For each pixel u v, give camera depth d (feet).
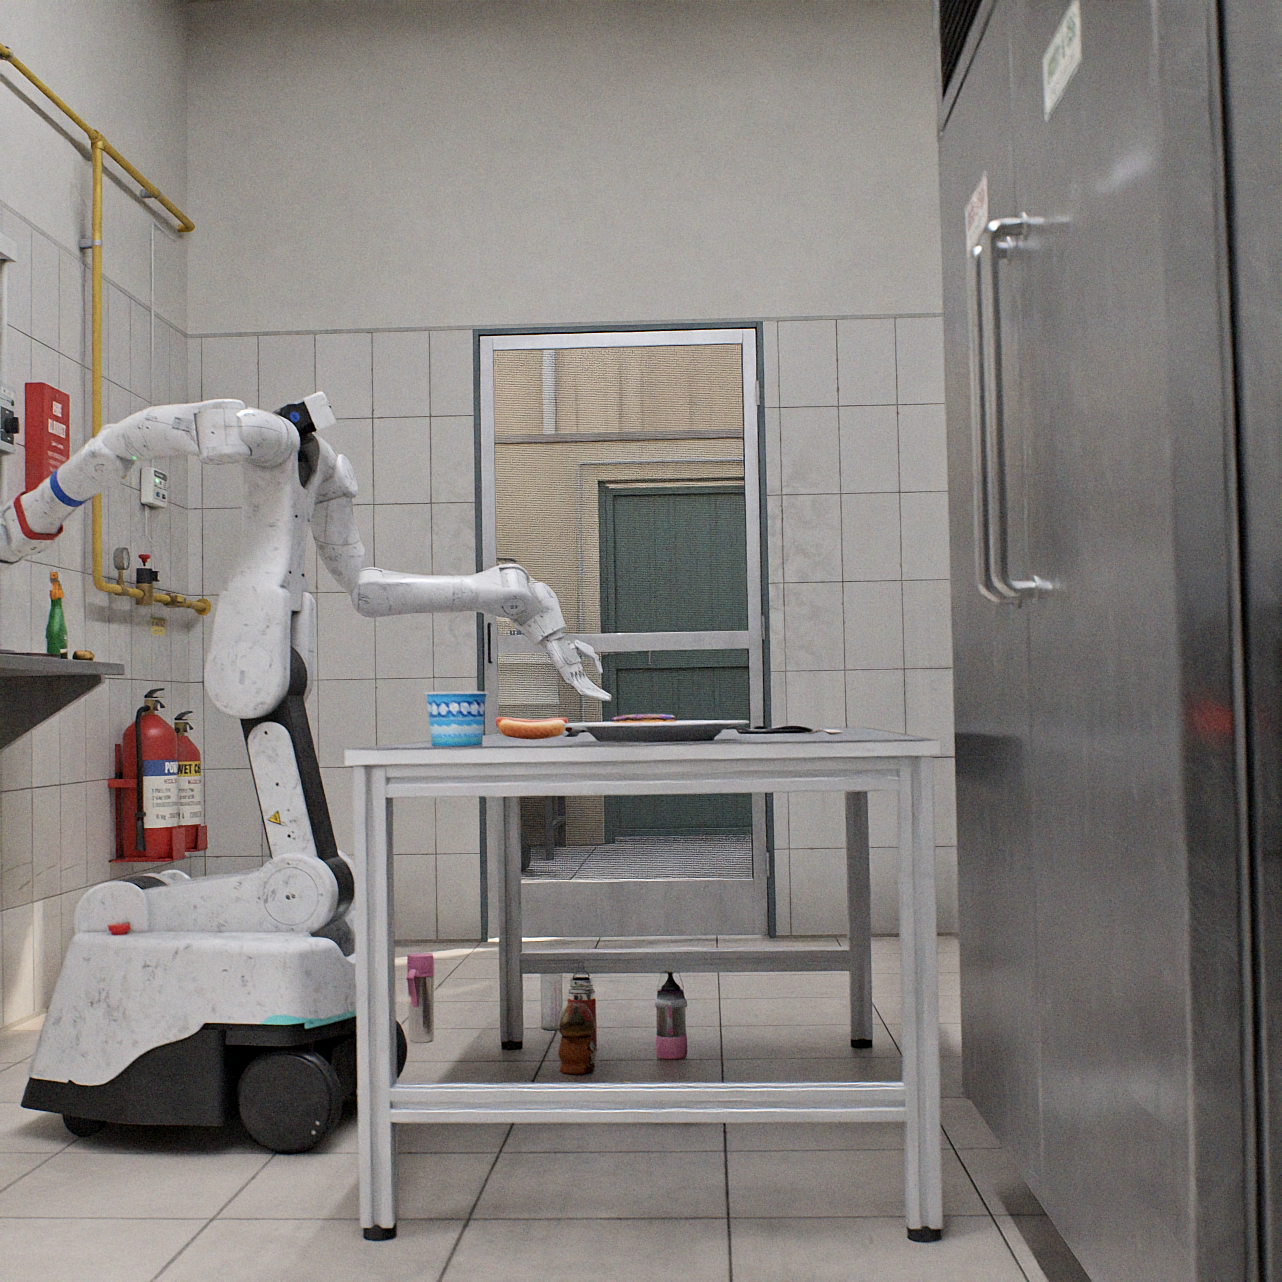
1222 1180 4.869
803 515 19.233
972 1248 8.027
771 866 19.076
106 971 10.299
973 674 8.741
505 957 13.035
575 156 19.513
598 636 19.284
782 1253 8.020
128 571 17.467
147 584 17.390
